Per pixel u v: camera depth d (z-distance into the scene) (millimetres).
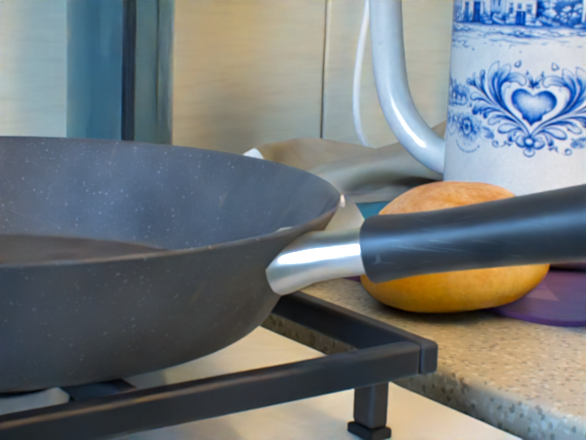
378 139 1111
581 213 342
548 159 660
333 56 1067
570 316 586
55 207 545
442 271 369
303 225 386
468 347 541
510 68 664
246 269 372
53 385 359
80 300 339
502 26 665
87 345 352
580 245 344
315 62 1057
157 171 542
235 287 374
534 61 655
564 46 648
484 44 676
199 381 376
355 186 880
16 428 339
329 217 408
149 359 370
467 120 693
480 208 361
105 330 351
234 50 1009
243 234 500
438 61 1136
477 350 537
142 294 348
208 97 1002
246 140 1030
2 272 325
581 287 642
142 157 547
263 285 390
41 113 922
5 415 342
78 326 346
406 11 1105
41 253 509
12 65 903
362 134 1045
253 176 513
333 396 495
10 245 521
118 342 357
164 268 346
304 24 1044
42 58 915
